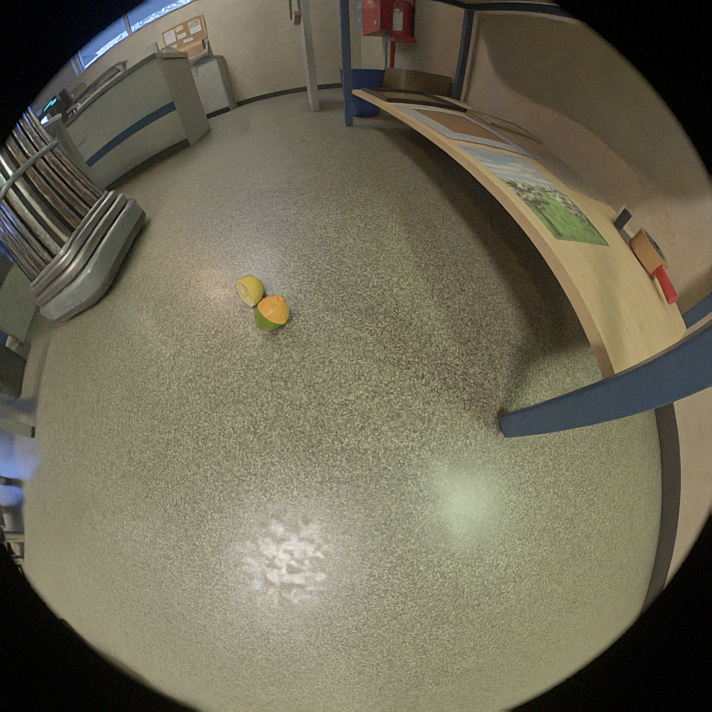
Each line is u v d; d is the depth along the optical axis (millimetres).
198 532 265
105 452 308
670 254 175
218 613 190
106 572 167
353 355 390
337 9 777
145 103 604
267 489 306
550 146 459
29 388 360
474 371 371
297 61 1502
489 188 274
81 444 307
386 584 235
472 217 542
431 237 502
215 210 601
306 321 419
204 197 654
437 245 491
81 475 272
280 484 309
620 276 192
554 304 424
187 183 748
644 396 82
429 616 196
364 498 299
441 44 543
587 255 203
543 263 478
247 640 165
